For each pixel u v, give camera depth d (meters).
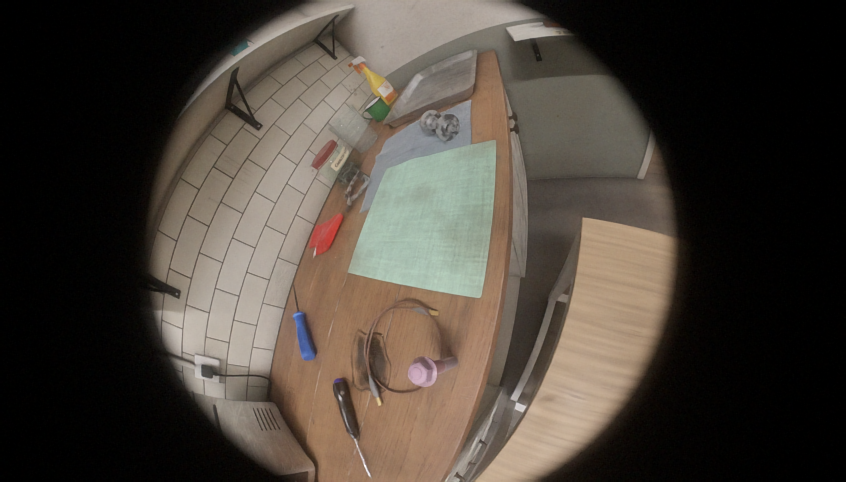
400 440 0.176
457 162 0.314
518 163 0.624
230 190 0.368
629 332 0.135
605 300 0.177
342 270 0.392
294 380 0.352
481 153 0.291
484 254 0.225
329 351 0.319
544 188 1.050
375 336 0.273
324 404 0.271
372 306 0.301
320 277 0.439
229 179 0.361
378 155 0.503
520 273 0.812
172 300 0.227
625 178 0.695
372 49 0.583
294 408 0.315
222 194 0.350
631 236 0.173
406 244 0.309
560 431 0.133
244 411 0.245
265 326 0.450
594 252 0.209
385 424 0.198
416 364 0.139
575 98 0.509
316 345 0.349
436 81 0.560
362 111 0.714
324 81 0.544
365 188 0.480
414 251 0.293
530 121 0.743
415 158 0.393
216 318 0.332
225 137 0.325
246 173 0.399
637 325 0.130
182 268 0.262
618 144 0.561
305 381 0.327
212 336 0.312
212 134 0.289
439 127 0.325
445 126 0.321
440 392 0.185
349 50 0.589
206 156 0.291
